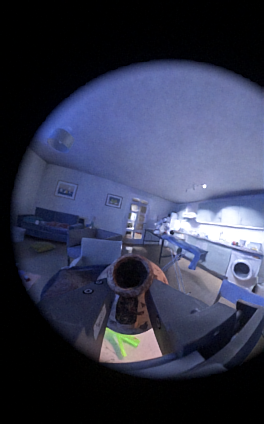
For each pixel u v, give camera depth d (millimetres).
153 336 161
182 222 3881
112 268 61
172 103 466
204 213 2624
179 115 586
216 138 762
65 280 147
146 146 1091
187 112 540
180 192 2816
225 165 1163
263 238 1422
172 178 1995
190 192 2645
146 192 3418
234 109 377
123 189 2862
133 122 687
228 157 987
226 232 2206
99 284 51
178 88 319
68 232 860
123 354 75
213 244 1917
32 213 1011
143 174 1998
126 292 51
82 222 2020
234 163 1054
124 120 647
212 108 442
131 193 3040
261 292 975
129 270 81
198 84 259
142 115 603
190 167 1455
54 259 821
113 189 2652
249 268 1185
